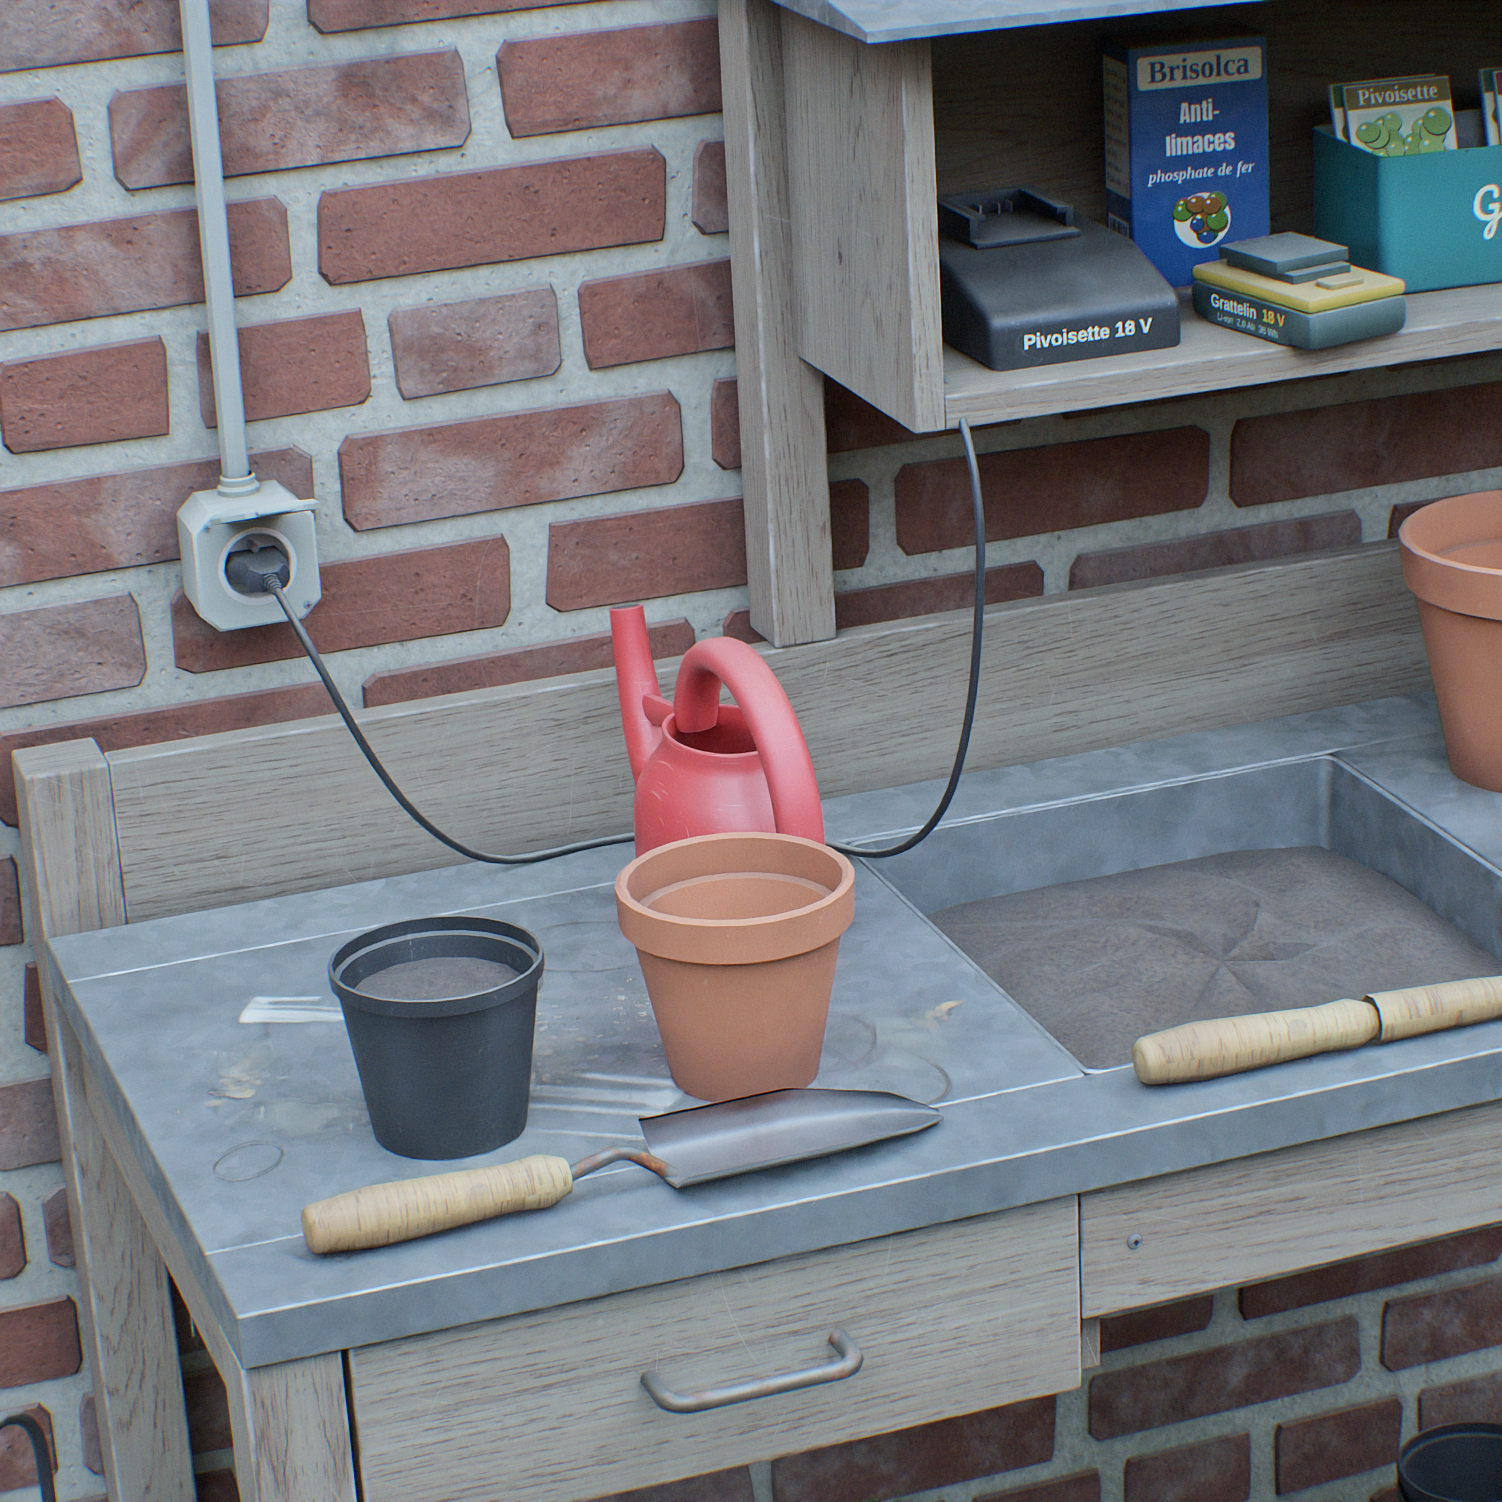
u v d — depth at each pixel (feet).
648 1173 6.616
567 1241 6.404
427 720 7.798
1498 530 8.204
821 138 7.475
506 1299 6.372
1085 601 8.210
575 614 8.067
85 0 7.323
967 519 8.288
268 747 7.703
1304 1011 6.867
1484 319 7.598
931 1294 6.676
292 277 7.641
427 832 7.874
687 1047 6.817
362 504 7.824
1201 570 8.341
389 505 7.844
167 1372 8.058
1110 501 8.389
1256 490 8.502
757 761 7.271
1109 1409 9.142
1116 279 7.501
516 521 7.960
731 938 6.651
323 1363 6.315
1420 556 7.848
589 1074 6.983
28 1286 8.127
